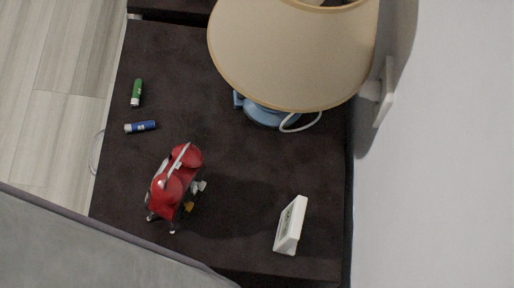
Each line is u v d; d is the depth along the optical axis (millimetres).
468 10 731
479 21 696
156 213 1035
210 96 1203
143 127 1154
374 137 1072
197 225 1097
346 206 1198
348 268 1120
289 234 1022
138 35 1249
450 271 689
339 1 1319
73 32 1870
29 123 1738
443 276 706
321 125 1194
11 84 1785
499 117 621
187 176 1006
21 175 1674
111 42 1864
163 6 1282
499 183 603
